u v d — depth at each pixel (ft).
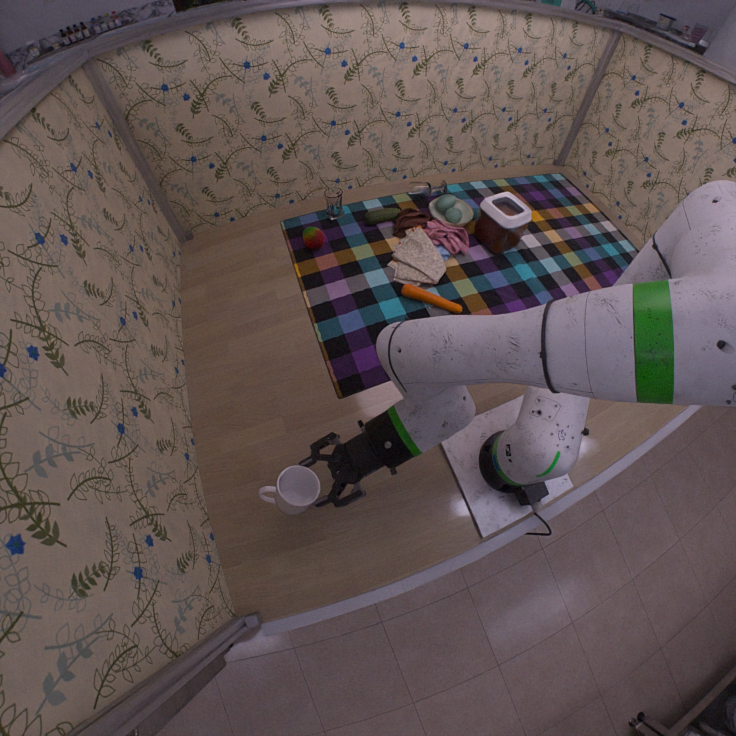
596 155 3.855
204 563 1.845
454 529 2.202
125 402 1.668
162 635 1.139
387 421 1.813
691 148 2.559
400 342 1.542
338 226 3.621
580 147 4.054
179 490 1.950
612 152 3.582
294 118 2.887
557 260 3.445
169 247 3.145
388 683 3.457
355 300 3.122
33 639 0.598
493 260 3.399
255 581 2.012
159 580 1.330
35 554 0.741
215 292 3.195
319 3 1.911
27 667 0.540
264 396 2.678
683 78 2.272
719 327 0.580
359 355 2.852
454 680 3.450
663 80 2.473
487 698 3.292
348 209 3.772
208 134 2.676
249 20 1.914
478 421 2.539
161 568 1.394
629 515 4.431
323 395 2.687
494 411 2.575
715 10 3.646
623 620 3.646
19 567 0.665
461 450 2.434
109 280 1.794
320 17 2.071
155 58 1.876
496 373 1.223
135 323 2.051
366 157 3.630
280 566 2.072
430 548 2.142
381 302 3.112
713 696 2.504
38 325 1.081
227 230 3.648
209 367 2.799
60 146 1.361
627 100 2.997
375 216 3.512
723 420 5.133
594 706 3.077
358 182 3.934
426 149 3.774
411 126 3.408
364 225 3.628
